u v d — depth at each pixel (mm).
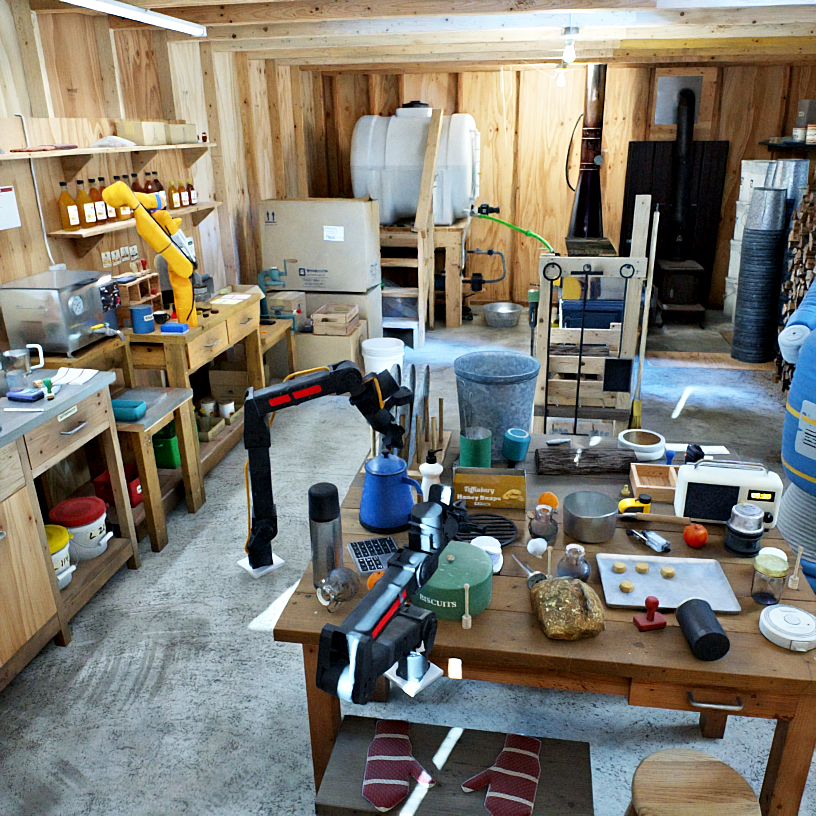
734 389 5188
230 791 2076
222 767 2156
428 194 5932
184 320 3468
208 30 4224
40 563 2505
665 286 6896
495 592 1709
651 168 7037
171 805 2032
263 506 1747
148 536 3398
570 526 1913
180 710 2372
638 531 1960
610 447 2548
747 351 5706
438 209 6624
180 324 3381
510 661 1525
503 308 7175
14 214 3089
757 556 1659
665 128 6917
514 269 7632
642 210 3288
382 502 1932
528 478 2328
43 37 3350
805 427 2619
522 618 1618
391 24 4058
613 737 2245
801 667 1459
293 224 5299
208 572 3113
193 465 3547
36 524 2479
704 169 6966
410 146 6456
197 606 2892
